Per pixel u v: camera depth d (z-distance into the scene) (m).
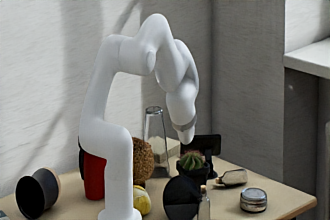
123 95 3.423
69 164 3.319
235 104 3.610
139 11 3.408
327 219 3.411
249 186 3.056
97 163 3.002
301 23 3.406
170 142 3.349
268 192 3.008
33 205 2.999
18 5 3.085
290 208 2.899
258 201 2.876
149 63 2.643
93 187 3.027
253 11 3.463
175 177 2.852
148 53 2.637
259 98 3.506
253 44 3.488
